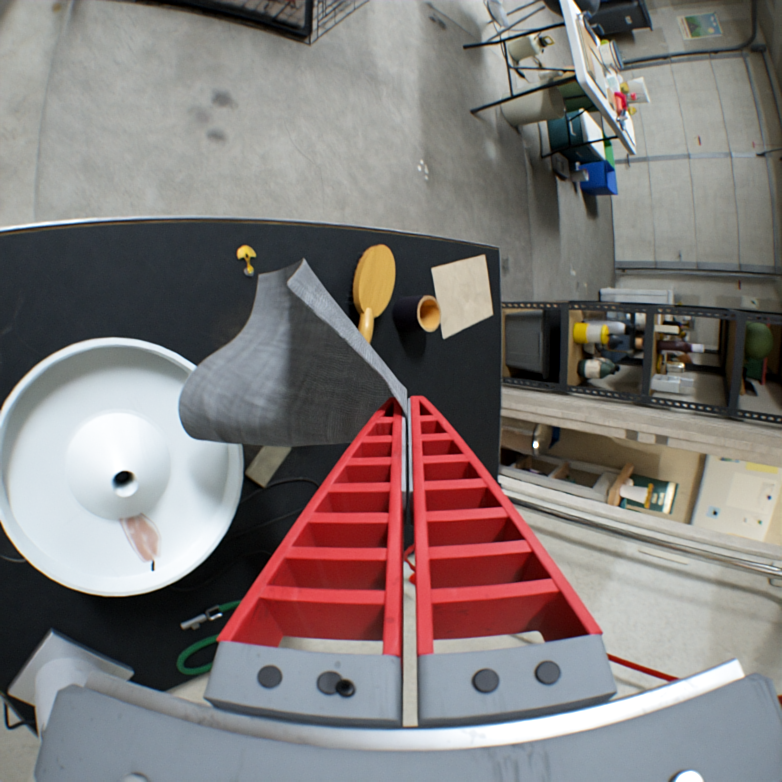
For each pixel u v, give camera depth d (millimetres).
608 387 2019
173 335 364
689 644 413
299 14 1031
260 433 195
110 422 240
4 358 241
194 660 401
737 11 2067
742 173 2874
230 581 438
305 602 69
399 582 73
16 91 533
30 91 563
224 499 312
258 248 419
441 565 79
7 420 181
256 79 1045
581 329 1826
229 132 1033
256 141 1106
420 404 140
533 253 2585
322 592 71
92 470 220
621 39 3299
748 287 3212
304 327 197
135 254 322
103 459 223
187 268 364
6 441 183
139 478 237
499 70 2090
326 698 51
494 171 2129
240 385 200
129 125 806
